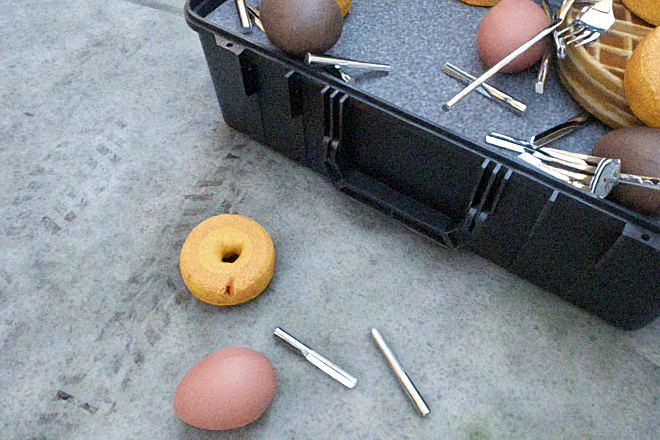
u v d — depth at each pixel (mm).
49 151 597
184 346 474
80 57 686
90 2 751
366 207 563
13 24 720
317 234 543
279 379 459
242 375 401
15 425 434
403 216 508
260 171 587
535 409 450
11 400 445
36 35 708
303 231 545
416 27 525
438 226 485
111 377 457
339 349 476
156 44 704
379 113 440
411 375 464
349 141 497
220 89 562
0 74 665
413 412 446
